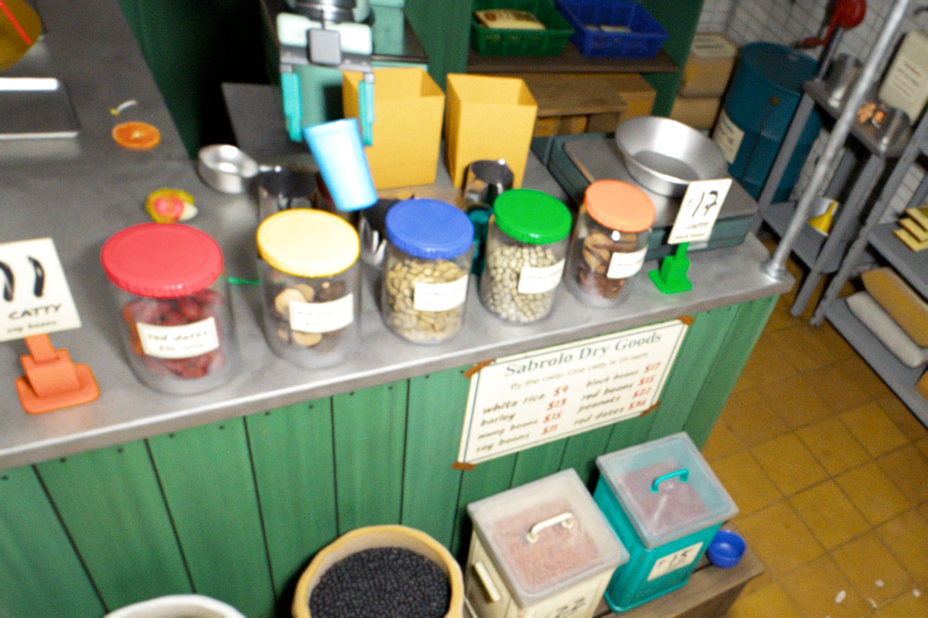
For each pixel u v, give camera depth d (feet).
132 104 4.269
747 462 7.598
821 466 7.881
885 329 8.840
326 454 3.700
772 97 8.876
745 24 10.662
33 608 3.373
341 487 3.955
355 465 3.887
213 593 4.010
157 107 4.317
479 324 3.813
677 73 9.613
